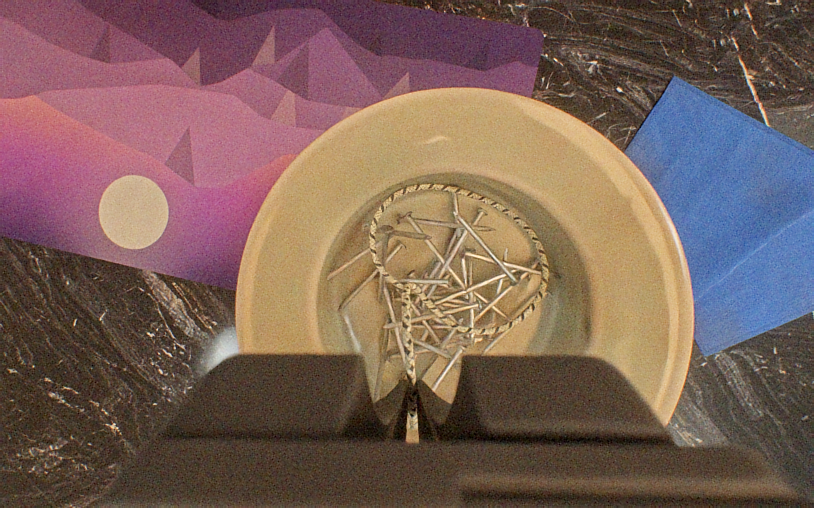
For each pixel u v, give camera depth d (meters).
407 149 0.171
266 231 0.171
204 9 0.272
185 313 0.280
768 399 0.249
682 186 0.250
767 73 0.246
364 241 0.236
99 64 0.279
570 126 0.157
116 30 0.277
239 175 0.272
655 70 0.251
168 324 0.282
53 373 0.290
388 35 0.262
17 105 0.285
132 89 0.277
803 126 0.244
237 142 0.272
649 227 0.157
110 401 0.287
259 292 0.174
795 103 0.245
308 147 0.166
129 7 0.276
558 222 0.177
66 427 0.290
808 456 0.248
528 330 0.230
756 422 0.250
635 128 0.253
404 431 0.108
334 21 0.264
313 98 0.267
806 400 0.247
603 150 0.157
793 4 0.244
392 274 0.239
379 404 0.089
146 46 0.276
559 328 0.212
